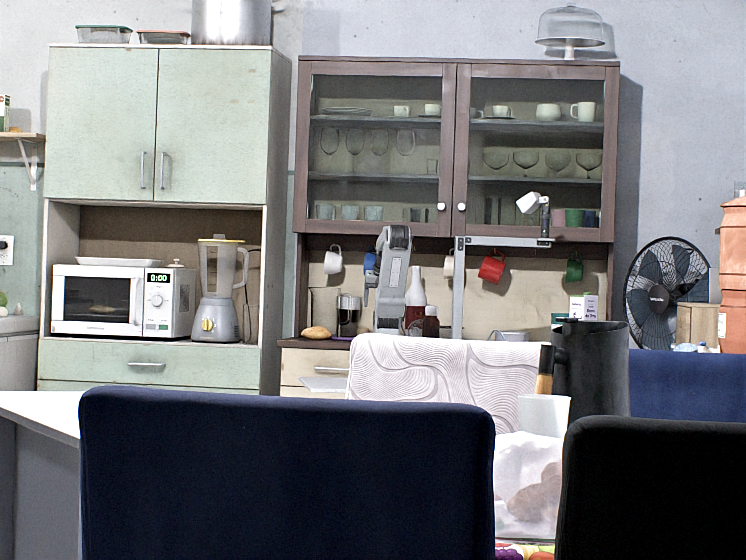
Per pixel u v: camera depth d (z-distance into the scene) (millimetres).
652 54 6042
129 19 6315
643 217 6048
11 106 6381
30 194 6371
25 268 6375
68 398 4278
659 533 1576
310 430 1688
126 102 5895
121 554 1758
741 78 5998
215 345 5869
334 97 6186
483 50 6128
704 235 6018
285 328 6234
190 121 5862
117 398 1743
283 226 6170
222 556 1726
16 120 6378
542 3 6097
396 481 1676
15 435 4036
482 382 3403
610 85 5752
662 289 5658
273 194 5953
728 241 3902
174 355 5873
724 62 6006
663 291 5653
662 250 5786
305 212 5902
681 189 6029
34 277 6370
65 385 5929
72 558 3538
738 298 3883
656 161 6041
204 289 5975
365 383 3470
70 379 5926
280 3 6233
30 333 6140
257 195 5830
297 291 6024
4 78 6385
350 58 5878
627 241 6057
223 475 1716
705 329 5153
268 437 1699
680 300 5596
